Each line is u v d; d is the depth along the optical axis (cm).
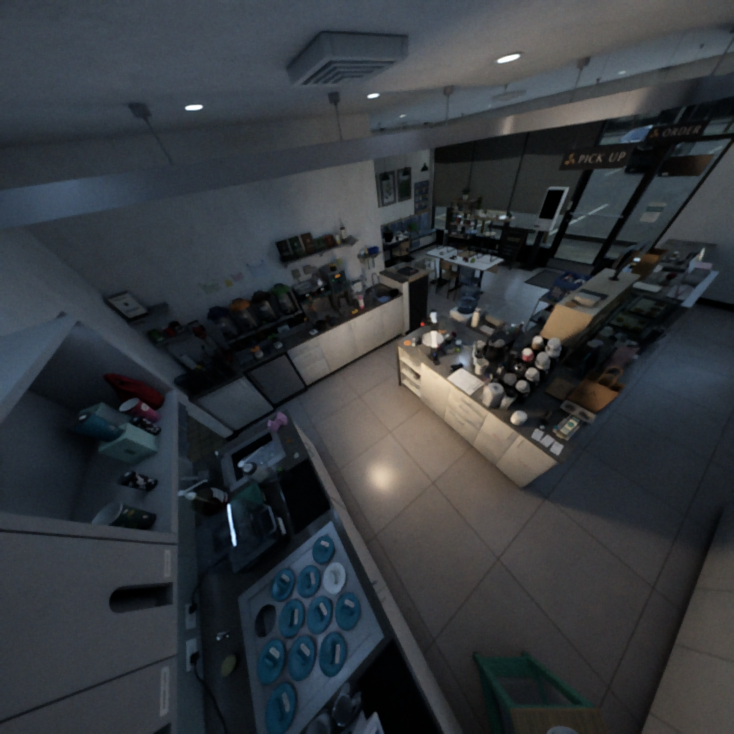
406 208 686.4
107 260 199.3
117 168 176.4
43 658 44.2
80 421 92.5
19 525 51.2
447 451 257.3
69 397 116.4
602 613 160.4
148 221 200.7
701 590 152.5
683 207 353.2
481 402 194.1
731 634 124.0
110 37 45.5
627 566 175.3
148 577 69.2
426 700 93.8
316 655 106.6
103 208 89.3
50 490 92.9
